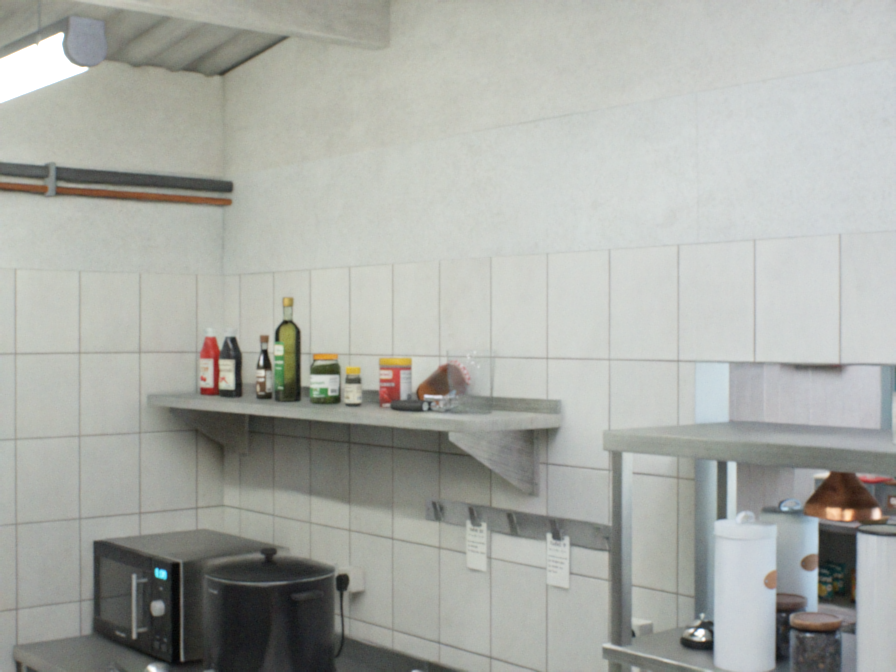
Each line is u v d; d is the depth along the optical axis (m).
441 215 3.416
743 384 7.203
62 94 3.906
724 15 2.707
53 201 3.892
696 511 2.760
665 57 2.830
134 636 3.617
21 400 3.826
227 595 3.225
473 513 3.279
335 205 3.784
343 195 3.753
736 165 2.686
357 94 3.700
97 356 3.980
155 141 4.104
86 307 3.957
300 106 3.923
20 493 3.823
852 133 2.475
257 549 3.752
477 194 3.306
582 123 3.024
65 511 3.913
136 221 4.066
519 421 2.983
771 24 2.617
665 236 2.832
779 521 2.536
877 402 6.561
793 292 2.575
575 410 3.037
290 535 3.959
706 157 2.746
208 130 4.225
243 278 4.169
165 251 4.131
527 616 3.159
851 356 2.474
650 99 2.864
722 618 2.367
